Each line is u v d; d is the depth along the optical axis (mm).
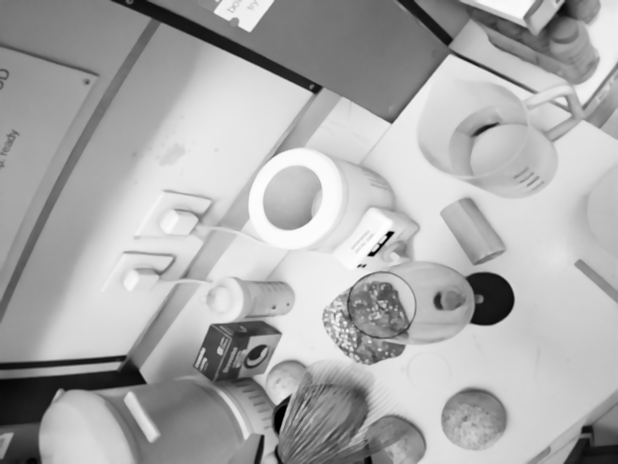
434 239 587
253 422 631
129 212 628
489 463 505
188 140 603
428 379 565
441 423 523
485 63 711
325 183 531
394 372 592
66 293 657
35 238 562
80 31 427
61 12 402
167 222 647
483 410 493
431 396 559
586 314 474
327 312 625
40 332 677
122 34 456
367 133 663
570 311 484
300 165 562
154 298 783
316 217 532
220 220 742
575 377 470
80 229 597
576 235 491
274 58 463
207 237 755
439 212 587
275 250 730
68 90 457
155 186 624
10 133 449
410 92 624
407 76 597
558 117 516
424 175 605
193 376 686
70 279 644
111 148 544
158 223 659
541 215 516
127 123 534
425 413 560
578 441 1096
